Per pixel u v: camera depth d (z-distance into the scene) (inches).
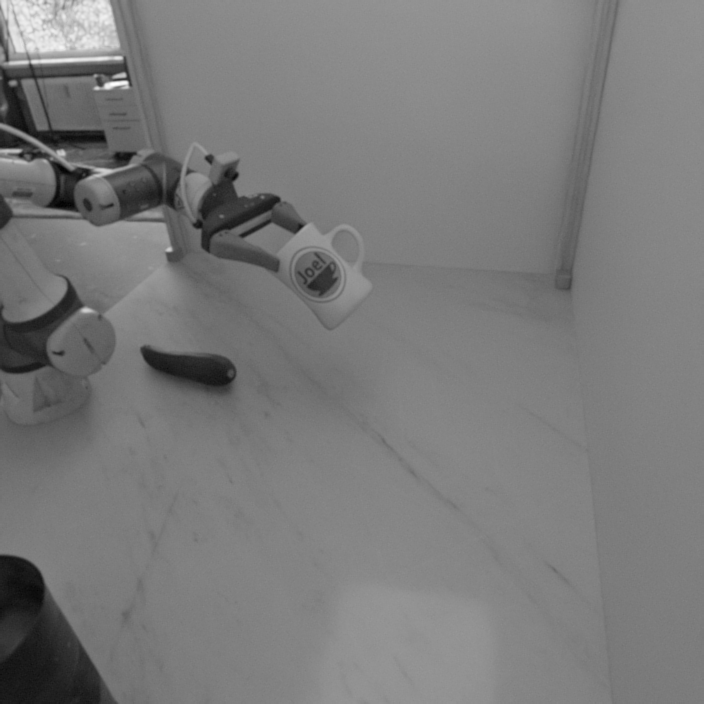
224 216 29.25
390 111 41.96
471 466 28.91
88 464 30.52
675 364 16.68
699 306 15.15
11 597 17.27
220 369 34.01
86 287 119.03
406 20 38.39
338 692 20.17
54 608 15.72
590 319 32.79
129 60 43.60
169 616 22.95
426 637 21.67
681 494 15.02
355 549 25.16
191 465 30.06
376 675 20.59
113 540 26.25
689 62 18.12
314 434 31.55
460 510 26.63
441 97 40.53
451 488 27.78
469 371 35.58
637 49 26.67
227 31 41.72
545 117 39.51
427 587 23.42
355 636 21.86
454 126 41.40
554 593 22.87
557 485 27.55
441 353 37.38
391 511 26.81
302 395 34.50
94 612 23.25
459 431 31.11
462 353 37.25
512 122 40.24
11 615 17.67
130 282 120.02
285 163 46.29
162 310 44.31
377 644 21.55
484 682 20.17
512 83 38.87
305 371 36.54
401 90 40.96
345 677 20.59
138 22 42.77
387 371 36.06
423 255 47.68
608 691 19.65
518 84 38.81
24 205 166.98
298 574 24.27
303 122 44.06
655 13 23.56
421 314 41.65
